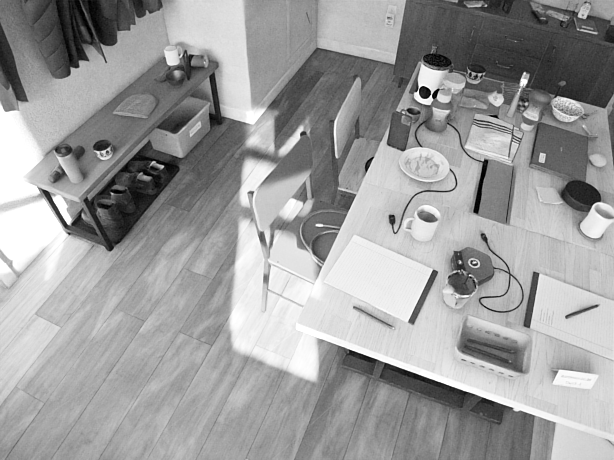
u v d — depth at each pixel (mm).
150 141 2895
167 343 1981
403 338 1224
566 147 1760
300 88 3337
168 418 1767
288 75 3353
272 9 2763
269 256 1751
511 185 1656
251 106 2942
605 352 1197
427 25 2883
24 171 2047
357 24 3484
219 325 2049
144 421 1754
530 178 1664
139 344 1973
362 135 2985
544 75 2820
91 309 2078
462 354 1122
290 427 1762
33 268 2219
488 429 1768
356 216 1513
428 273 1361
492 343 1215
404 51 3081
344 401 1837
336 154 1858
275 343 1999
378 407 1823
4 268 2073
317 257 1745
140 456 1666
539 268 1390
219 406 1807
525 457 1695
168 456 1671
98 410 1773
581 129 1885
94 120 2296
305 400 1835
